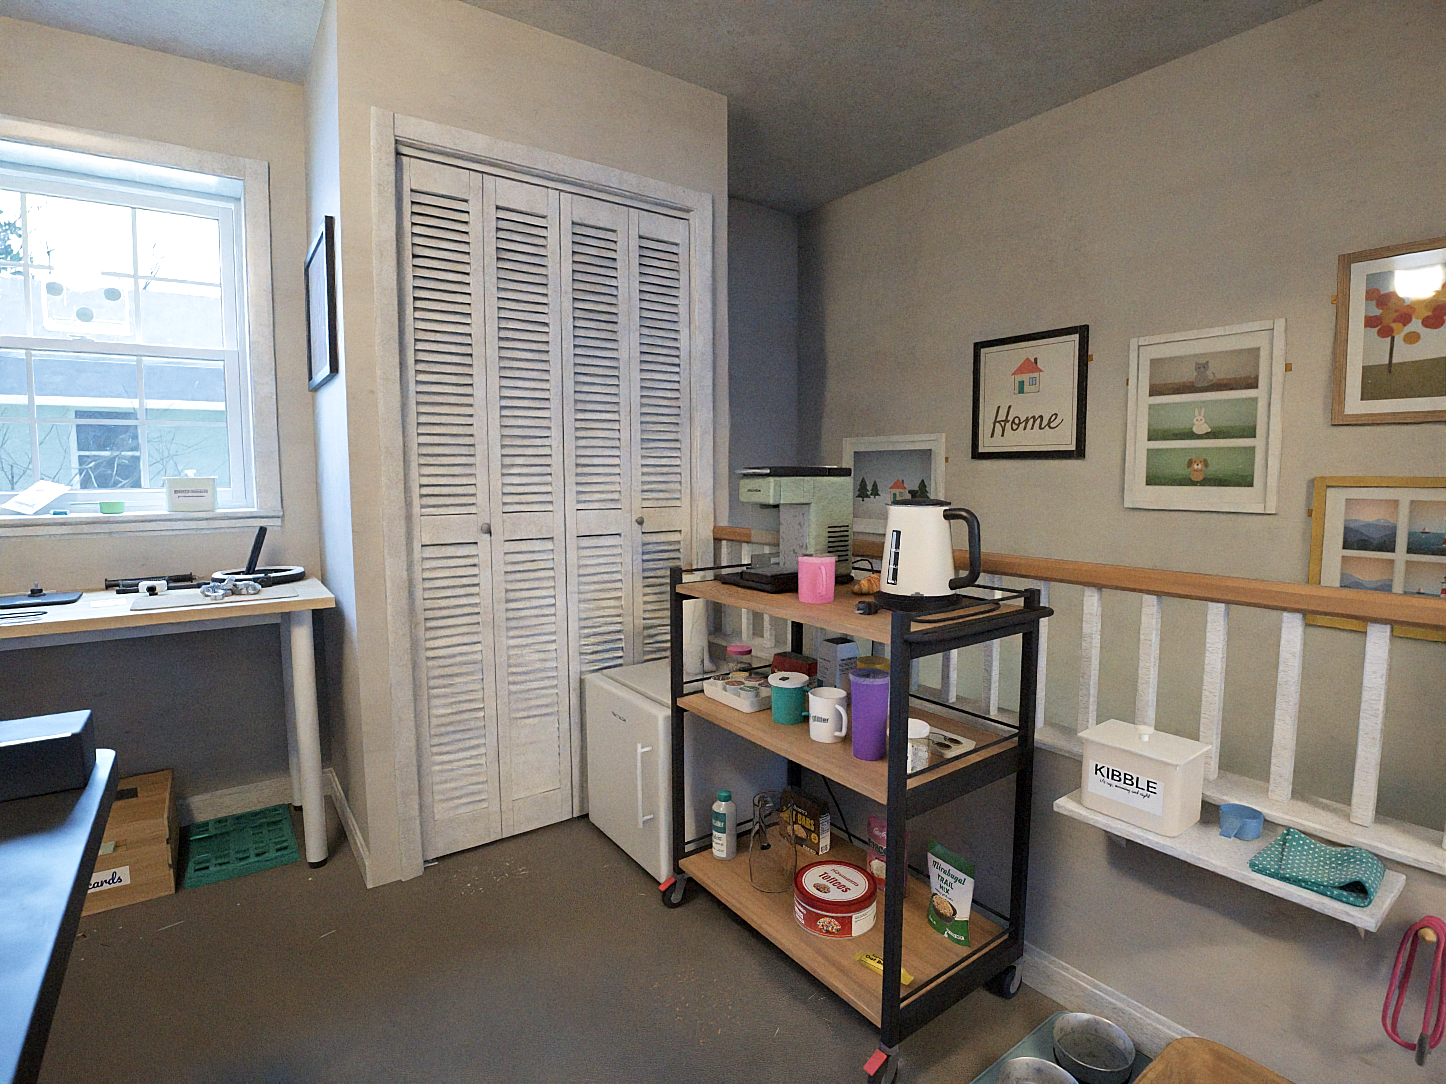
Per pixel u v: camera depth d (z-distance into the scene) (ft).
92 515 6.818
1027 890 5.166
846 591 5.535
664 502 8.091
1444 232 5.625
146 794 7.059
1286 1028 3.859
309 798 6.623
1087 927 4.804
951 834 5.699
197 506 7.412
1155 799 3.890
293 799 7.833
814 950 4.915
